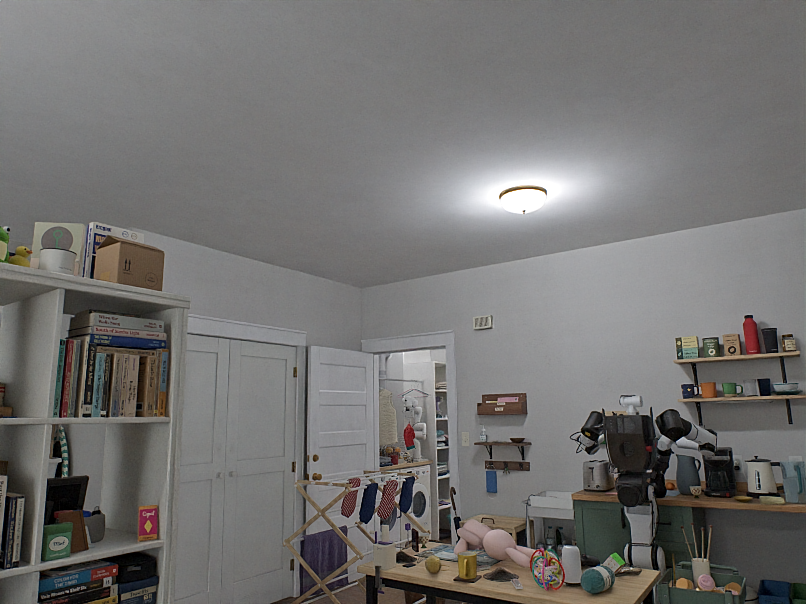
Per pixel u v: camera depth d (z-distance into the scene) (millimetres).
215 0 1702
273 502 4431
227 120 2410
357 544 4940
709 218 3757
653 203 3469
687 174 3041
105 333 1548
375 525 5201
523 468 4405
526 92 2237
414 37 1896
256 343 4489
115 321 1573
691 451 3754
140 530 1577
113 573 1475
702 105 2342
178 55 1961
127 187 3087
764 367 3582
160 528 1613
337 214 3579
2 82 2081
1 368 1598
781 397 3340
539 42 1930
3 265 1339
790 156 2826
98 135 2506
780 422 3485
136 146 2620
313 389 4732
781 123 2492
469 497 4651
